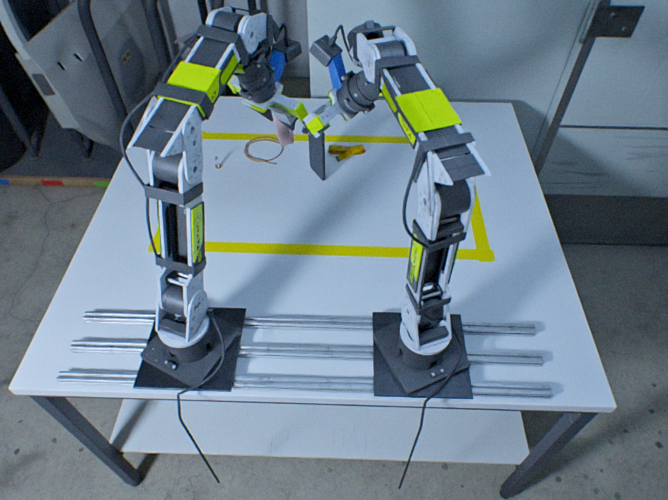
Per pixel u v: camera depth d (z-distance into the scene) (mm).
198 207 799
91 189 2348
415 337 882
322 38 861
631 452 1574
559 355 1012
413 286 832
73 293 1103
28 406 1656
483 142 1470
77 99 2031
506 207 1292
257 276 1138
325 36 867
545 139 1729
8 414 1638
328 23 1506
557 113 1648
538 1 1440
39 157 2409
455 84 1649
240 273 1143
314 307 1084
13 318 1879
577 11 1458
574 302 1098
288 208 1283
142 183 764
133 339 1028
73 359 998
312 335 1038
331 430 1383
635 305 1941
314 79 1650
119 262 1162
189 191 767
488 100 1691
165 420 1397
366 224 1248
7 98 2177
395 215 1270
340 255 1181
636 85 1565
